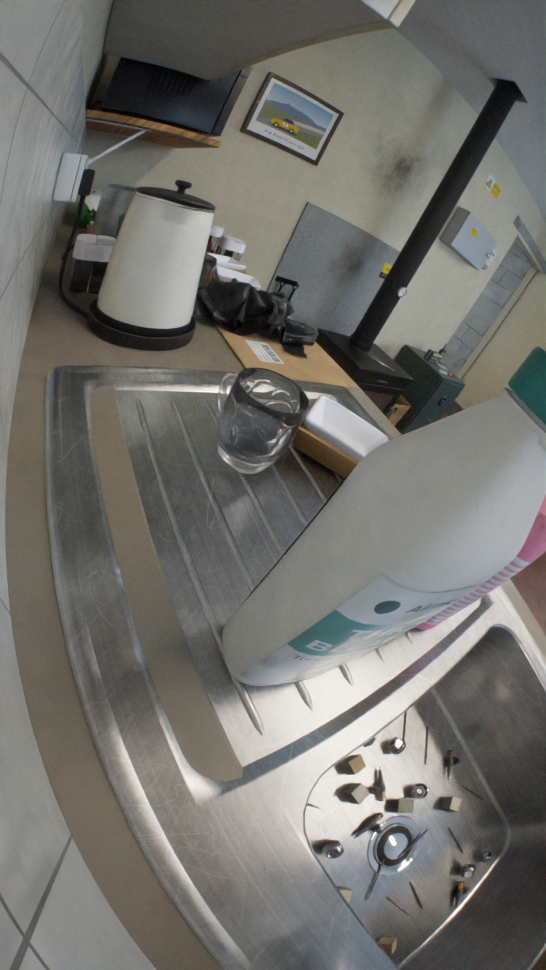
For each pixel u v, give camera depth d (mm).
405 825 274
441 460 102
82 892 62
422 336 2666
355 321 2233
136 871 100
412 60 809
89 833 109
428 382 2501
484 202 1710
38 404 316
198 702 198
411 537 101
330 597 130
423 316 2473
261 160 1183
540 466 93
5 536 215
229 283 600
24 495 245
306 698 227
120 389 390
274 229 1510
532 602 1962
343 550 125
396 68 854
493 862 224
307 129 1096
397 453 115
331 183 1383
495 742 344
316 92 942
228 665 219
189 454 363
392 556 106
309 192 1395
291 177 1299
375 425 574
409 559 102
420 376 2555
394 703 241
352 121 1105
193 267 426
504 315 3015
